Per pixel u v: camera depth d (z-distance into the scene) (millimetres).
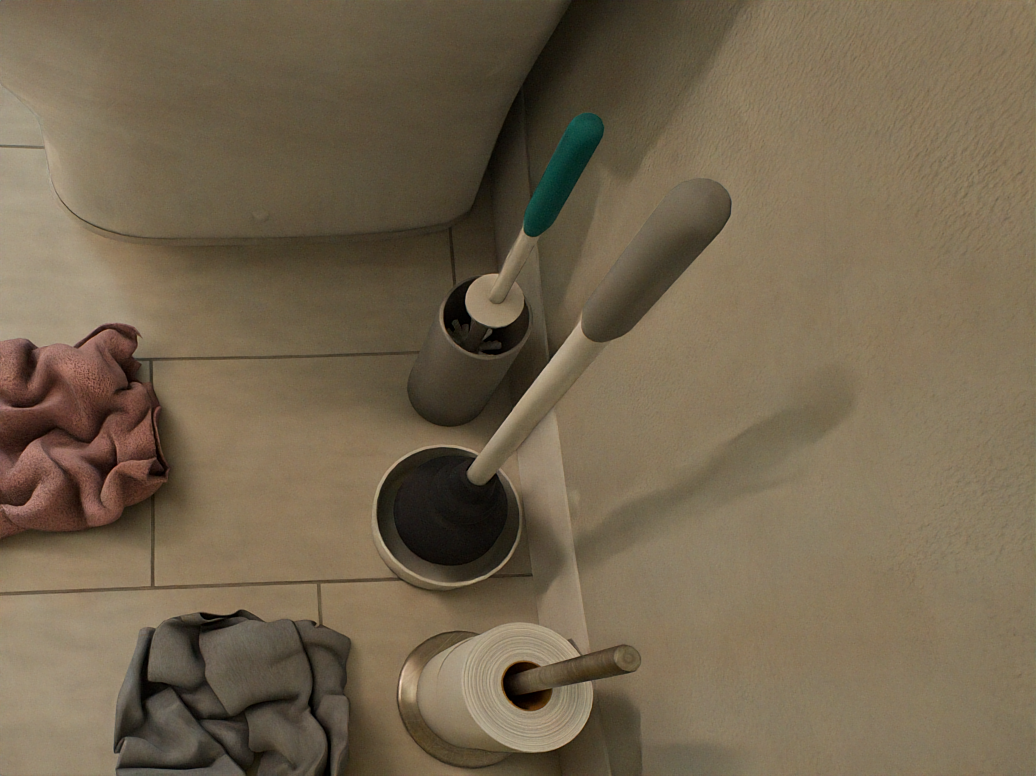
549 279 888
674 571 647
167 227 992
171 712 824
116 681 874
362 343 989
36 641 884
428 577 908
